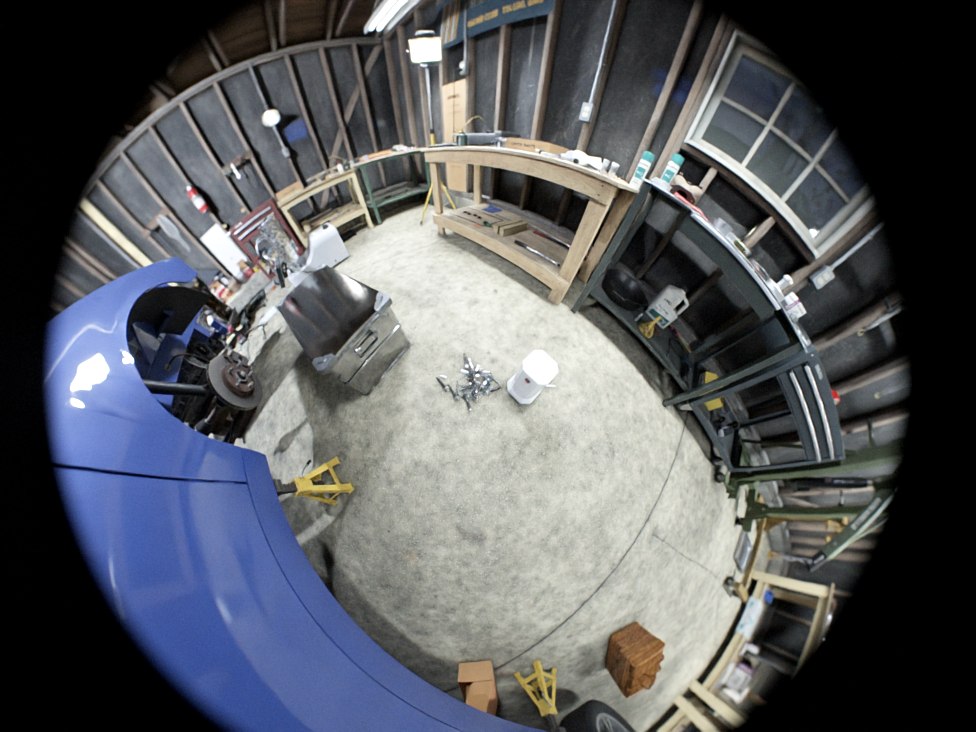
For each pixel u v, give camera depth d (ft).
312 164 3.081
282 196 2.465
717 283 1.624
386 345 2.554
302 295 2.215
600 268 2.437
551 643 1.019
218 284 2.844
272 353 3.025
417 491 2.187
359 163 3.090
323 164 3.320
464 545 1.893
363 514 1.969
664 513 1.854
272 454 2.120
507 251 3.472
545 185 3.276
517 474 2.324
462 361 3.011
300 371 2.854
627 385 2.906
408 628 1.172
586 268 3.747
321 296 2.164
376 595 1.400
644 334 2.611
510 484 2.267
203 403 1.246
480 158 2.082
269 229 2.086
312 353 1.744
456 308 3.485
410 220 5.513
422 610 1.368
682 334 2.770
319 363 1.671
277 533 0.707
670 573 1.254
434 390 2.798
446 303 3.539
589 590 1.454
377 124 3.236
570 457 2.410
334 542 1.698
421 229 5.079
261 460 1.028
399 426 2.552
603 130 1.348
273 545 0.590
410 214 5.834
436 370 2.935
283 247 2.695
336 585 1.351
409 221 5.469
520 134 2.421
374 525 1.919
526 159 1.679
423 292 3.676
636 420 2.623
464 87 1.574
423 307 3.491
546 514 2.075
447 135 3.239
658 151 1.000
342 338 1.830
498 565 1.763
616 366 3.067
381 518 1.977
